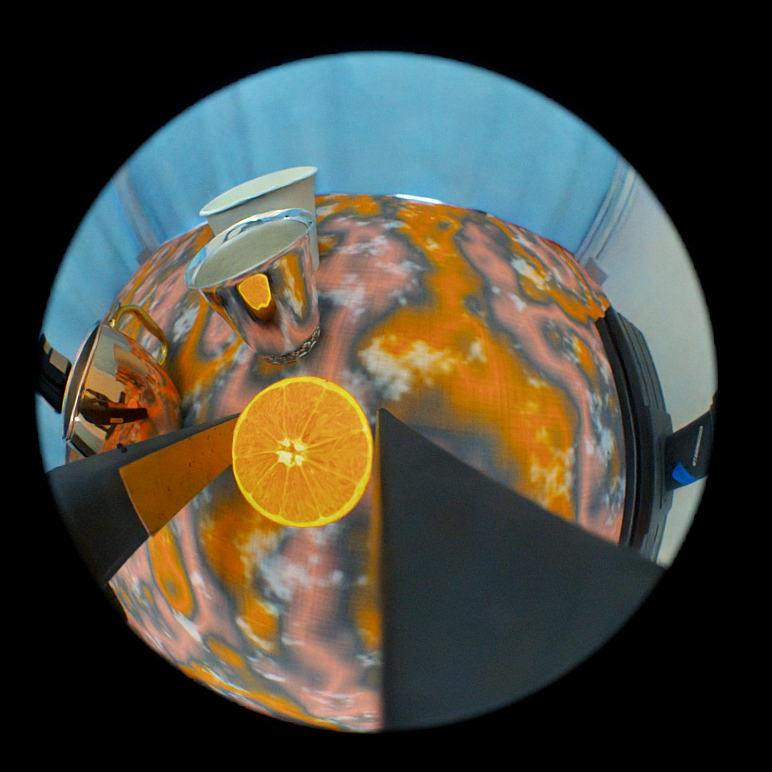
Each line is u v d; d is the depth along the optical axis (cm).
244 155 17.5
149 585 5.7
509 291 18.5
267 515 8.3
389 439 6.6
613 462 11.5
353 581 9.5
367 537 10.7
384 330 15.8
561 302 18.8
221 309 8.4
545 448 12.5
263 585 8.8
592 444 12.4
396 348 15.3
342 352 15.1
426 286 17.9
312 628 7.7
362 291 17.4
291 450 9.4
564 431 12.9
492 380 14.5
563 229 23.8
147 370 8.2
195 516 10.2
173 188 16.9
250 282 7.4
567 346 16.2
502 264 20.5
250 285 7.5
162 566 7.5
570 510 10.5
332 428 9.8
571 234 23.4
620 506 9.6
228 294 7.5
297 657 6.1
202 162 14.6
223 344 15.5
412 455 5.2
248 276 7.0
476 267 19.6
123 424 5.9
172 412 10.5
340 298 17.1
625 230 16.0
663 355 15.2
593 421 13.2
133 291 22.4
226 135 10.9
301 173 11.7
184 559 8.5
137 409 7.0
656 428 7.9
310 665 5.8
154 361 9.5
